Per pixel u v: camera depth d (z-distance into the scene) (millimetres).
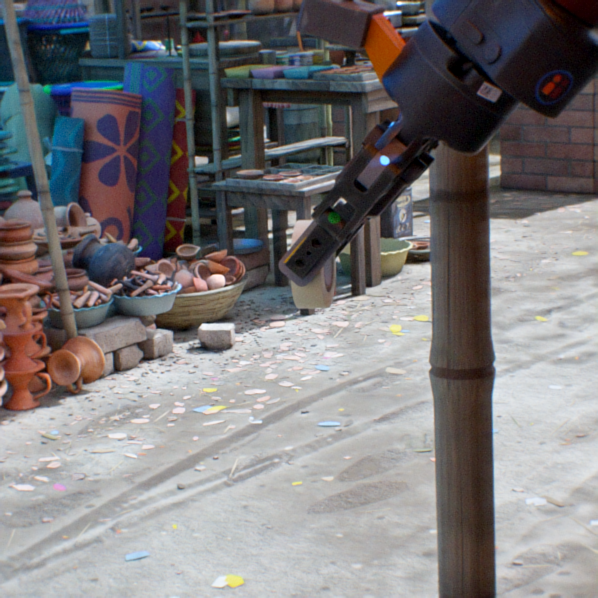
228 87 6045
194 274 5374
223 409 4500
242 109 6098
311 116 8643
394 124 908
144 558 3454
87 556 3480
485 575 1153
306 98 5994
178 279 5320
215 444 4197
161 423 4396
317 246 934
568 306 5510
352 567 3360
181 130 6592
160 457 4112
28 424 4440
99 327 4890
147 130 6395
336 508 3694
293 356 5012
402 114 905
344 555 3424
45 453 4184
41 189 4659
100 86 6734
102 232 6182
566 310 5456
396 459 4019
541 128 7760
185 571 3375
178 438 4260
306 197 5445
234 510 3716
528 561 3348
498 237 6749
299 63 6387
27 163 6582
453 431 1125
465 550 1144
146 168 6407
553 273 6027
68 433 4333
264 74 5936
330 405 4494
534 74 859
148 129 6396
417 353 4995
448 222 1090
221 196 5651
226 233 5676
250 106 6072
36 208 5585
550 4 858
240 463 4037
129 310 5001
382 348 5070
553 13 847
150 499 3812
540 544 3436
